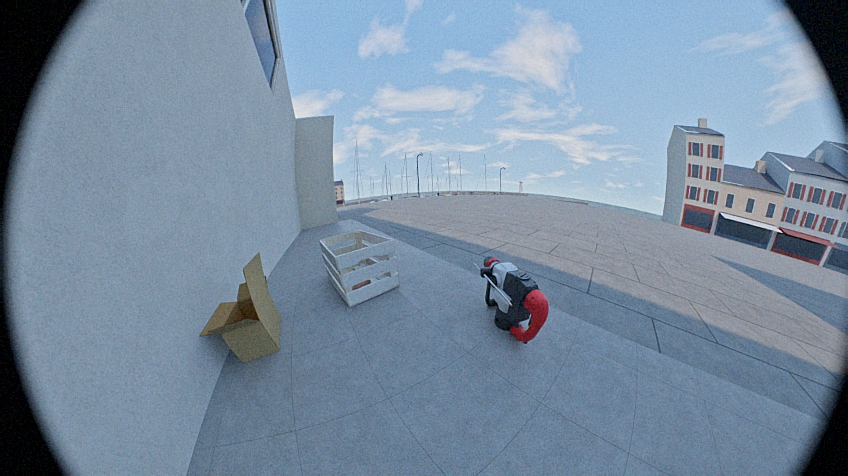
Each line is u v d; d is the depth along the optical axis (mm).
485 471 141
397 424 268
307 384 329
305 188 3284
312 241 2174
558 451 134
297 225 2964
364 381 388
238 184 622
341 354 479
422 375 424
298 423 201
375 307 764
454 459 179
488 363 446
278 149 1525
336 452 165
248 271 360
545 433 188
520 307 488
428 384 393
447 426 263
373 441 214
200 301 239
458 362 466
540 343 477
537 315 402
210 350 209
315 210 3601
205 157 260
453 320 668
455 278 1013
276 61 667
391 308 759
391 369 443
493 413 282
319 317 659
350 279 727
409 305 780
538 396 293
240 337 304
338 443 188
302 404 260
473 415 286
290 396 268
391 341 563
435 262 1257
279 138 1495
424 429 257
